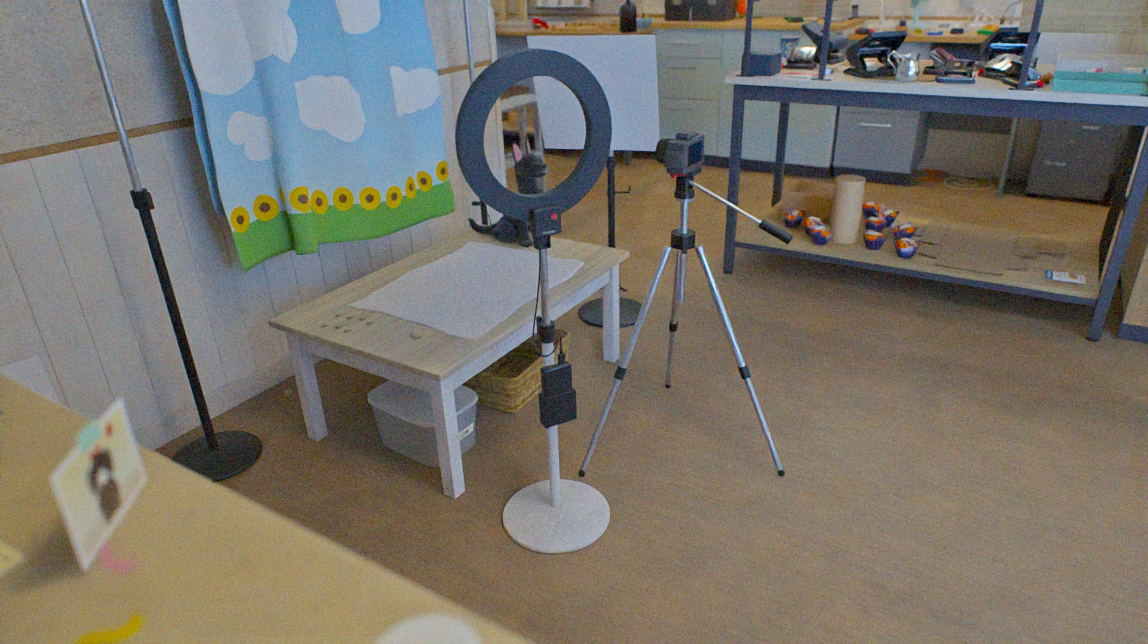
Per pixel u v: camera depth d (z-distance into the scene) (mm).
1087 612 1510
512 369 2467
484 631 540
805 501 1842
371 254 2683
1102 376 2326
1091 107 2289
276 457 2077
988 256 2797
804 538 1726
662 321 2773
